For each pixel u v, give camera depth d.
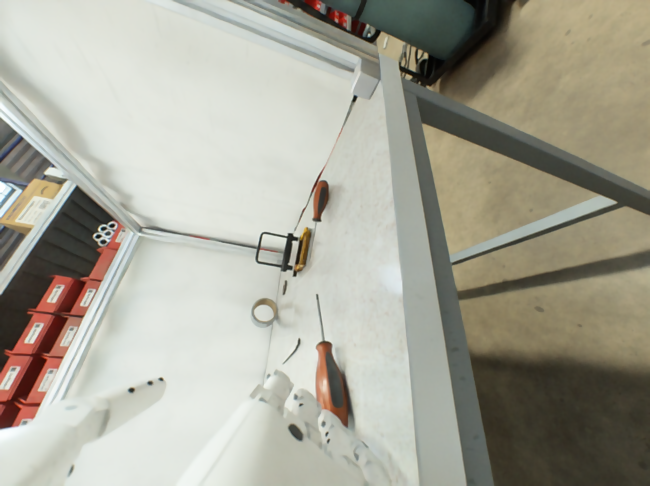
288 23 0.230
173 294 0.798
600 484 0.489
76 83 0.343
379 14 1.022
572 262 0.616
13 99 0.355
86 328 0.654
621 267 0.527
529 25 0.868
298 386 0.323
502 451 0.684
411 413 0.110
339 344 0.212
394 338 0.135
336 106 0.356
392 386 0.128
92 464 0.580
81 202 1.153
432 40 1.092
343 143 0.347
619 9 0.612
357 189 0.247
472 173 1.004
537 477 0.594
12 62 0.320
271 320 0.731
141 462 0.611
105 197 0.611
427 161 0.220
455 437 0.110
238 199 0.633
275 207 0.658
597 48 0.647
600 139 0.606
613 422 0.491
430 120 0.302
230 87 0.333
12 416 0.764
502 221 0.831
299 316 0.411
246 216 0.703
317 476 0.053
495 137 0.317
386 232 0.168
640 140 0.534
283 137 0.403
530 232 0.556
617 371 0.501
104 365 0.666
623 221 0.538
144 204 0.683
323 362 0.192
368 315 0.170
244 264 0.920
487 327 0.808
